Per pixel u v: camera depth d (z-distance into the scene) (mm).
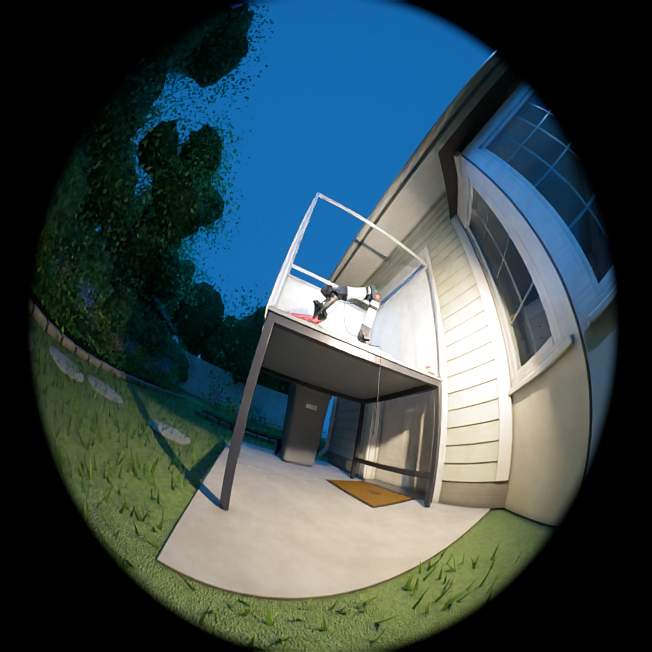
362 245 2673
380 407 1936
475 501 534
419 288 1693
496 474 503
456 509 581
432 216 1832
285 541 378
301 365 1360
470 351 1039
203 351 10957
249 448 1810
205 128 3290
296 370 1502
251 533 365
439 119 1008
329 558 319
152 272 3969
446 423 1023
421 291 1652
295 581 194
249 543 307
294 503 735
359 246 2751
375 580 202
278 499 733
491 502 432
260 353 735
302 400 2015
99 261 1120
